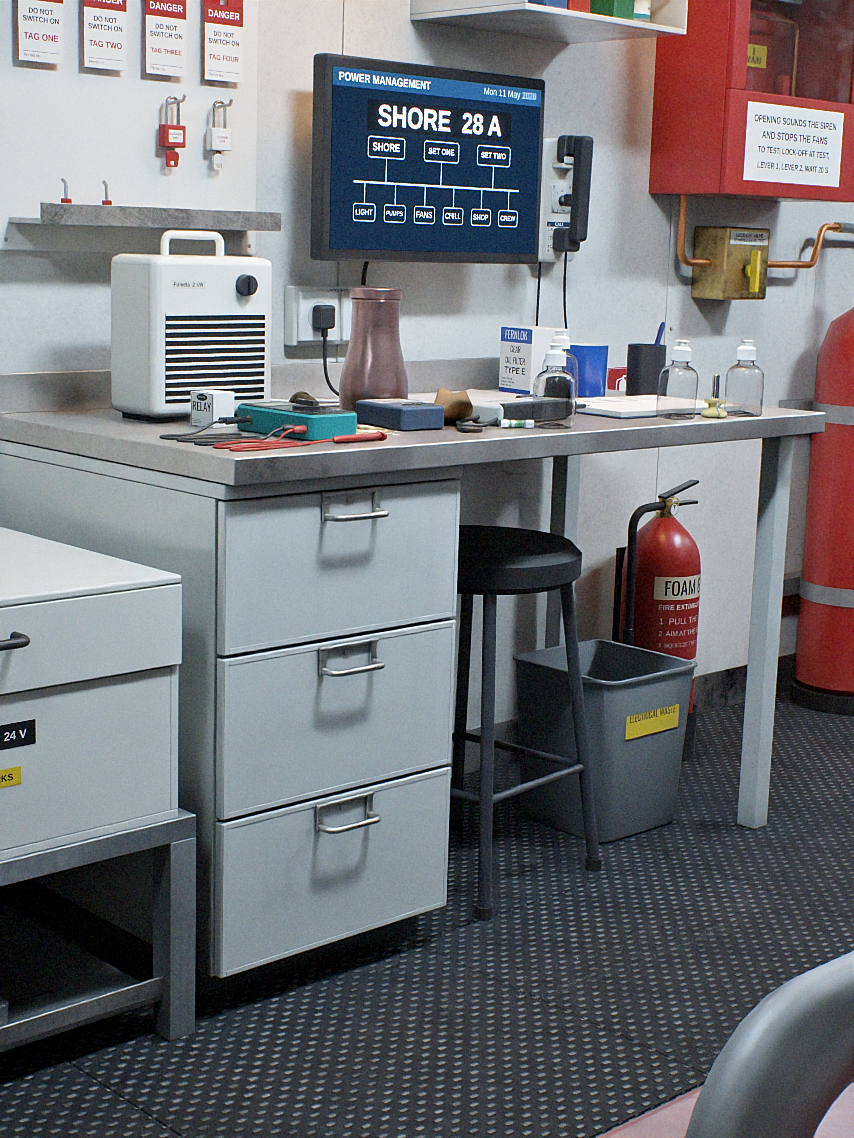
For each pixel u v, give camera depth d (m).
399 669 2.526
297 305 3.041
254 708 2.351
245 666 2.329
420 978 2.563
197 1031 2.371
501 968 2.608
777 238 3.996
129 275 2.596
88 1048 2.313
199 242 2.896
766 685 3.219
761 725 3.229
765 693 3.221
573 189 3.372
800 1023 0.151
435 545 2.537
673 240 3.746
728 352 3.938
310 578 2.383
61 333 2.760
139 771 2.241
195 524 2.312
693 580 3.625
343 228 2.971
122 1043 2.329
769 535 3.169
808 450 4.212
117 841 2.228
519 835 3.195
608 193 3.582
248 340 2.686
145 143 2.796
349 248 2.987
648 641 3.629
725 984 2.576
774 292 4.020
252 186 2.952
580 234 3.382
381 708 2.514
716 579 4.039
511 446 2.581
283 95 2.983
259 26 2.927
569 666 2.955
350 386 2.736
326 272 3.108
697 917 2.830
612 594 3.791
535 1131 2.132
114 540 2.458
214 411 2.563
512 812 3.323
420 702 2.566
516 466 3.521
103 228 2.767
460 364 3.330
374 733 2.512
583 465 3.660
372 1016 2.433
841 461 4.011
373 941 2.662
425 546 2.524
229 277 2.644
